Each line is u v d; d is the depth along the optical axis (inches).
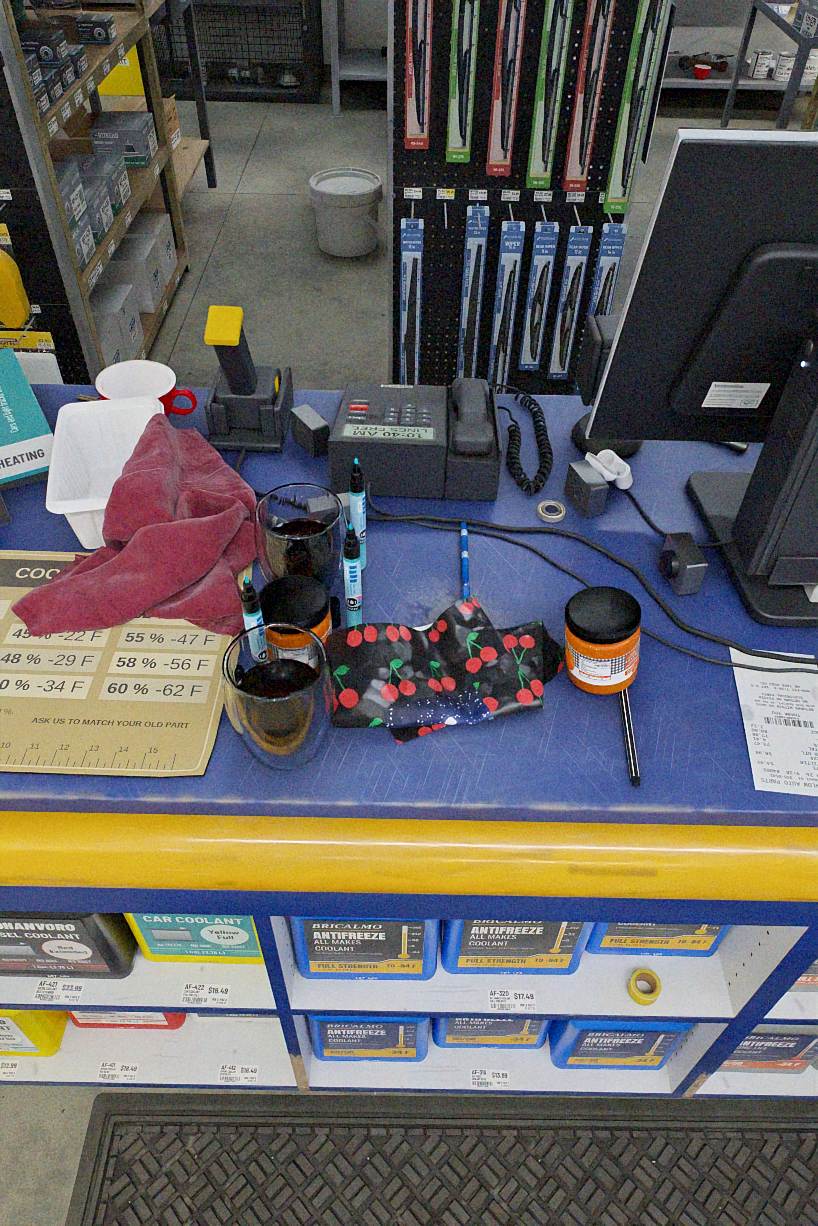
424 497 38.52
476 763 28.93
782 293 28.38
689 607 34.19
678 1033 49.37
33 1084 53.77
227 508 35.51
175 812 28.30
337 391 44.62
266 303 134.35
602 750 29.39
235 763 28.77
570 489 38.47
